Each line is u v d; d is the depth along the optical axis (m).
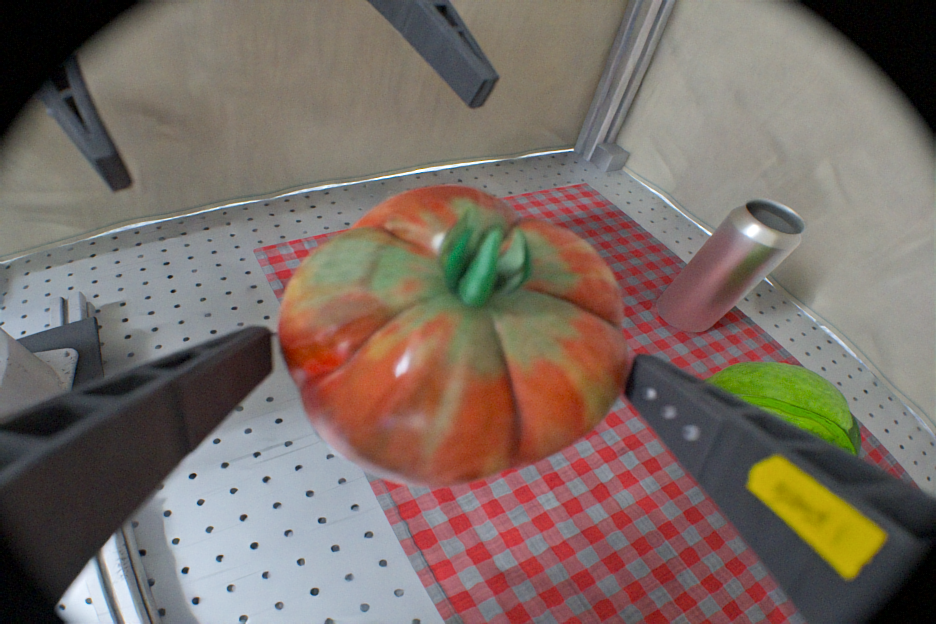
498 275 0.089
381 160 0.573
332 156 0.537
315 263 0.095
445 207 0.093
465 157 0.634
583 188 0.635
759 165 0.505
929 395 0.425
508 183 0.622
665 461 0.377
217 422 0.078
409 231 0.095
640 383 0.101
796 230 0.370
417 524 0.323
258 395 0.374
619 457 0.376
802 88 0.419
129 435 0.054
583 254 0.102
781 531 0.055
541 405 0.087
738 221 0.360
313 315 0.088
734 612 0.302
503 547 0.319
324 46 0.414
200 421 0.071
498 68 0.522
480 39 0.479
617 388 0.097
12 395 0.250
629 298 0.500
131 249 0.464
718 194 0.569
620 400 0.411
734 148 0.519
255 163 0.492
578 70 0.574
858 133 0.393
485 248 0.070
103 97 0.354
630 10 0.500
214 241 0.485
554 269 0.095
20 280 0.419
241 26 0.360
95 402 0.054
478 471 0.088
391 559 0.306
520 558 0.316
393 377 0.079
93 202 0.440
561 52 0.537
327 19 0.390
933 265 0.383
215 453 0.338
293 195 0.551
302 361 0.091
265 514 0.315
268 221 0.515
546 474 0.359
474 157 0.640
